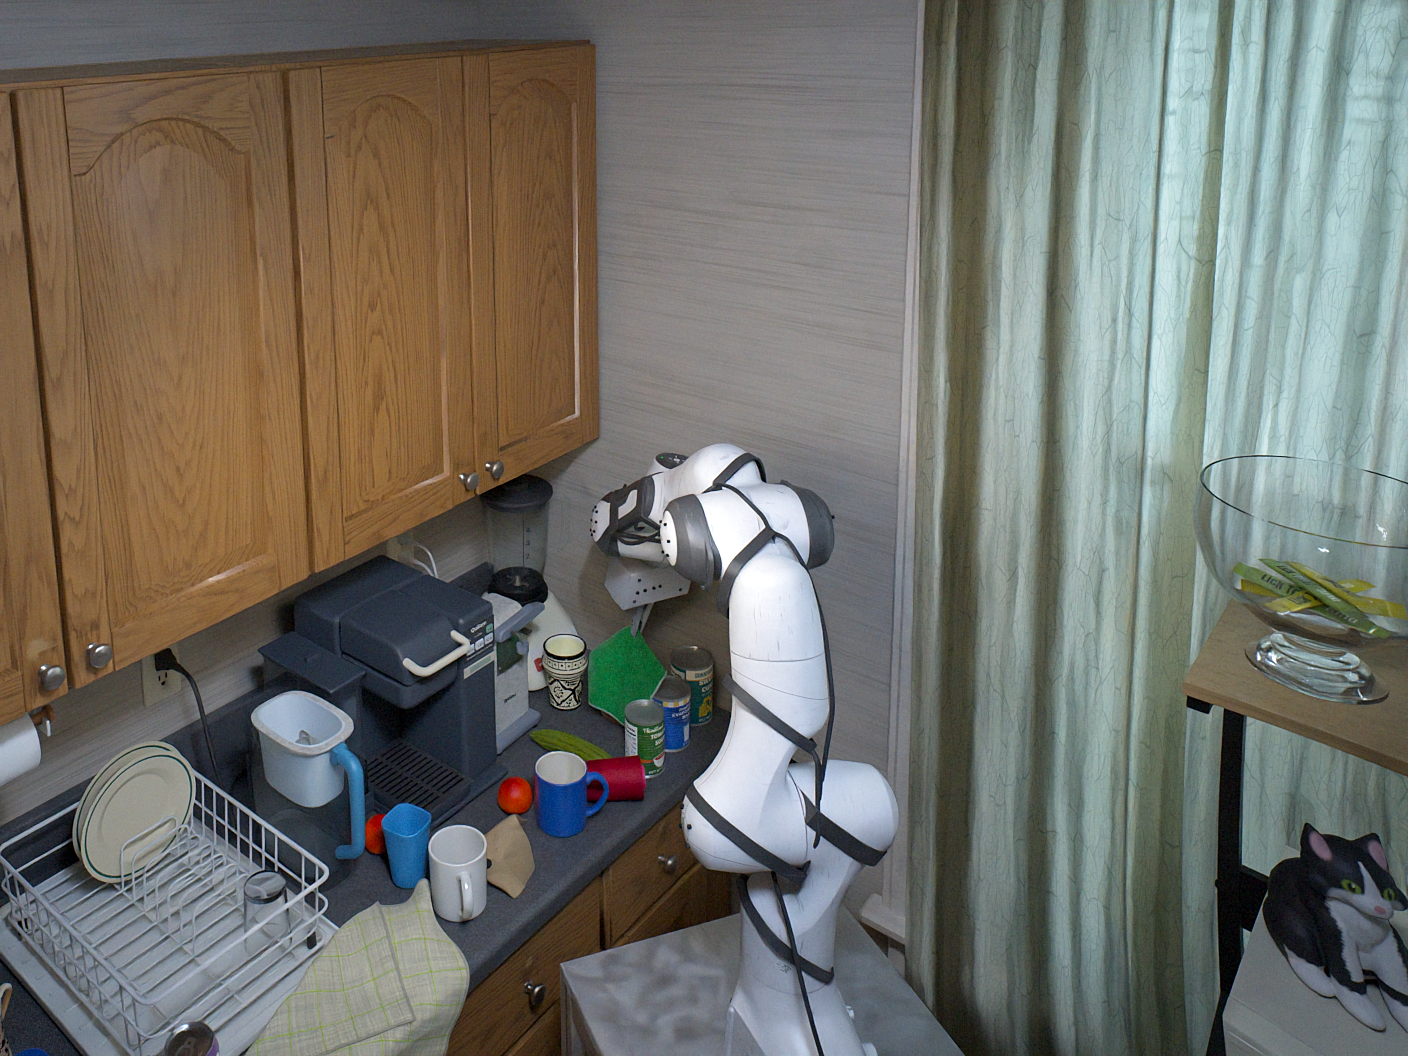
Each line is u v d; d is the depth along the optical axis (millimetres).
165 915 1677
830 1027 1396
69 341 1420
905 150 1802
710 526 1473
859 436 1926
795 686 1376
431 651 1860
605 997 1566
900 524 1873
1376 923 1214
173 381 1534
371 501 1831
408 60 1780
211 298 1564
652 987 1579
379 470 1826
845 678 2013
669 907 2021
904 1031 1511
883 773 1991
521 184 2005
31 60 1685
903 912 1973
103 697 1881
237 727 2059
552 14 2222
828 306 1927
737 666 1414
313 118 1657
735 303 2045
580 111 2102
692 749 2061
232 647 2061
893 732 1937
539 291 2072
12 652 1415
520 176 2001
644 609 2082
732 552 1458
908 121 1792
